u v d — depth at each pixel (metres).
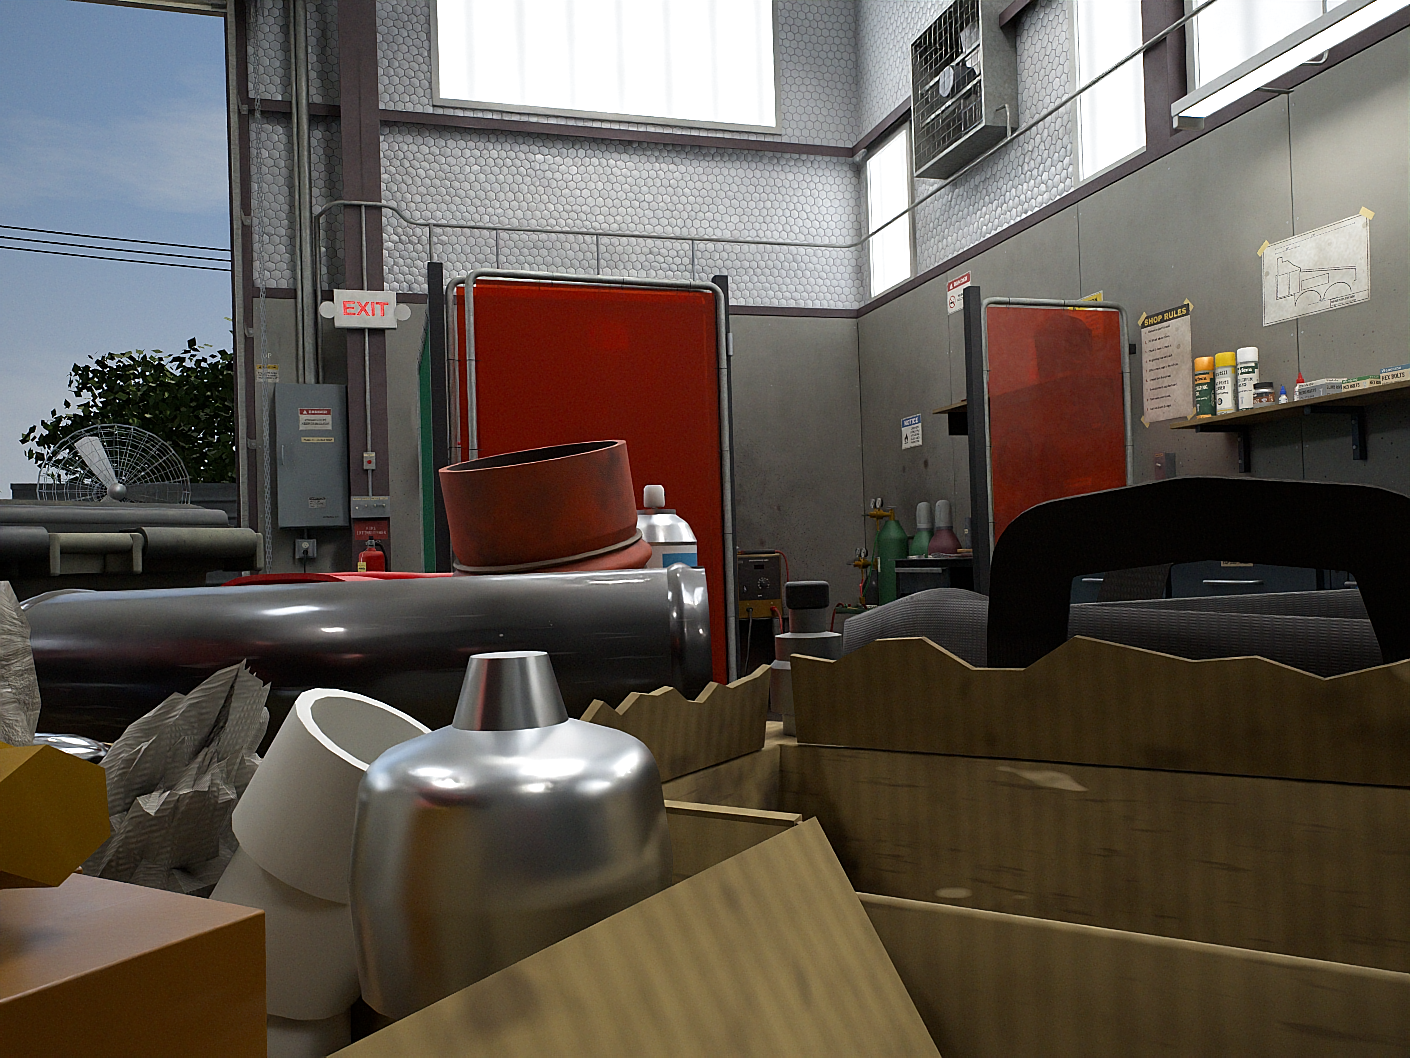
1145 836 0.398
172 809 0.287
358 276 6.008
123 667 0.490
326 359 6.233
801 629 0.651
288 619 0.471
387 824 0.205
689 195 6.962
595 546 0.654
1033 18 5.358
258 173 5.943
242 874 0.281
